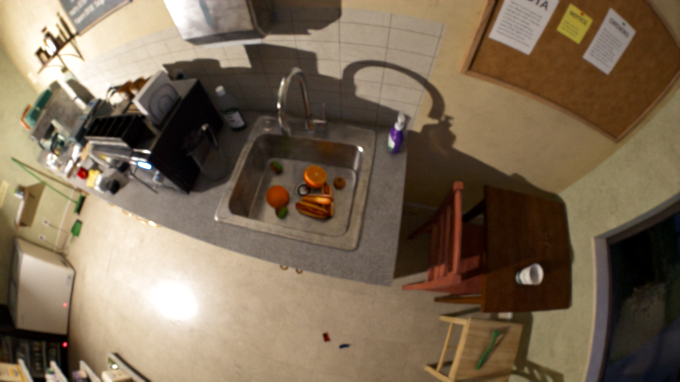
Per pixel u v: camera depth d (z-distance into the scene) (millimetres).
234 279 1551
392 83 760
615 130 500
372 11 528
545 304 761
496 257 879
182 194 838
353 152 955
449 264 813
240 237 766
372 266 725
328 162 1056
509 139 835
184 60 759
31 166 992
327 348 1358
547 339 819
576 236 846
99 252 1570
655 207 337
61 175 924
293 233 770
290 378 1258
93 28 490
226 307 1460
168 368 1197
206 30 497
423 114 860
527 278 744
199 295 1486
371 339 1380
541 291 791
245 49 708
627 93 346
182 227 779
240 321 1422
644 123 376
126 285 1463
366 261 732
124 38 600
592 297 614
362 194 825
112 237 1649
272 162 1031
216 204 818
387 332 1397
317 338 1388
